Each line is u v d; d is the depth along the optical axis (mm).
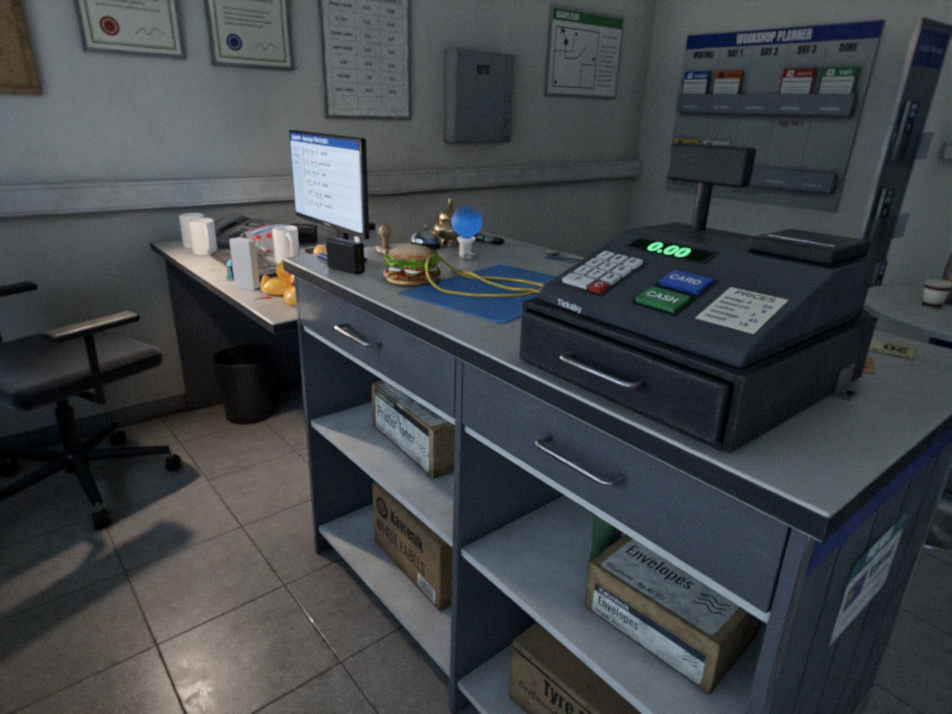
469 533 1254
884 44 3033
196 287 2591
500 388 1028
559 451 948
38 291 2269
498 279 1420
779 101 3384
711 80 3697
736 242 951
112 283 2411
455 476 1194
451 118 3091
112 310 2439
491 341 1056
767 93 3471
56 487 2184
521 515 1351
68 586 1753
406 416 1534
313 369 1692
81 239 2304
